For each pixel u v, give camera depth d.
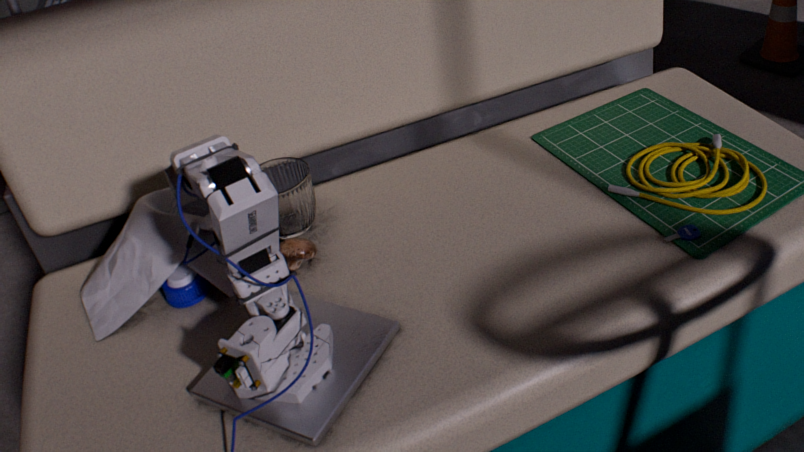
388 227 0.895
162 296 0.790
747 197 0.915
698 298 0.780
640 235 0.864
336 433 0.628
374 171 1.007
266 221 0.596
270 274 0.659
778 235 0.852
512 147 1.050
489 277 0.809
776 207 0.894
